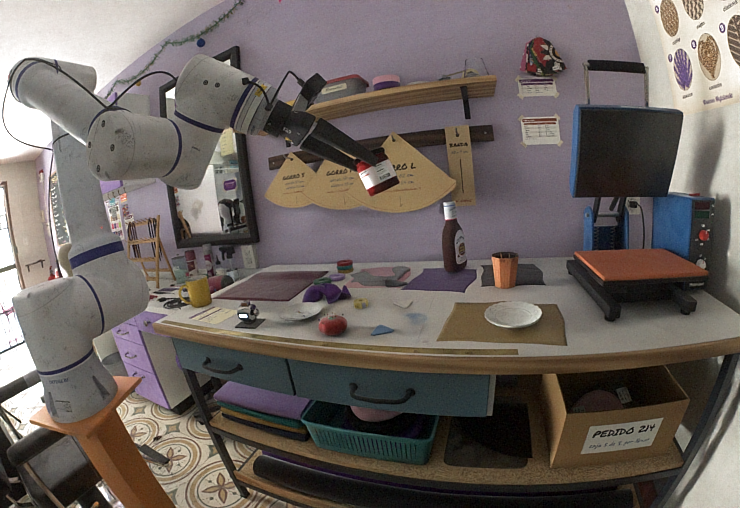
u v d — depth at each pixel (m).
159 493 0.619
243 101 0.459
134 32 1.271
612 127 0.570
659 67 0.681
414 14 1.048
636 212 0.929
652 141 0.547
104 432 0.512
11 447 0.403
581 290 0.757
